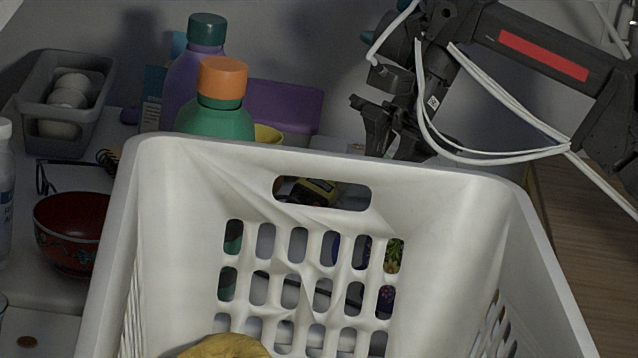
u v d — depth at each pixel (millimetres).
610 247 1911
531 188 2168
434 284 1479
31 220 1778
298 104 2074
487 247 1449
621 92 1528
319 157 1431
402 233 1461
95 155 2013
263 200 1441
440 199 1453
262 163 1429
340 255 1463
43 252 1637
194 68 1794
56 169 1944
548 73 1584
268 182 1435
